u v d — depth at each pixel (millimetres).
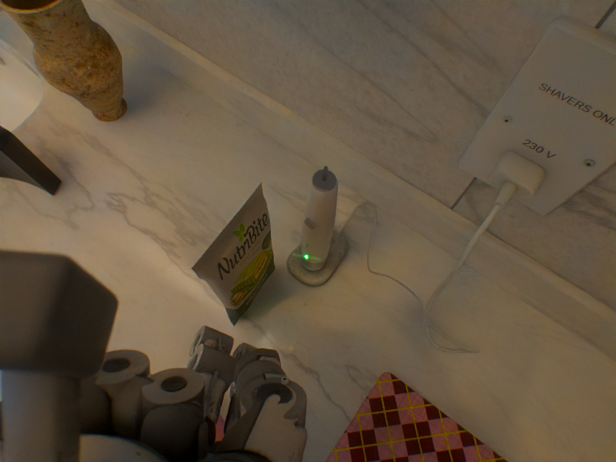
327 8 325
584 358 415
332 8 321
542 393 401
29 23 380
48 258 66
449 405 395
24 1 408
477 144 319
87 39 422
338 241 448
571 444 383
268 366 179
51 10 373
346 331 423
